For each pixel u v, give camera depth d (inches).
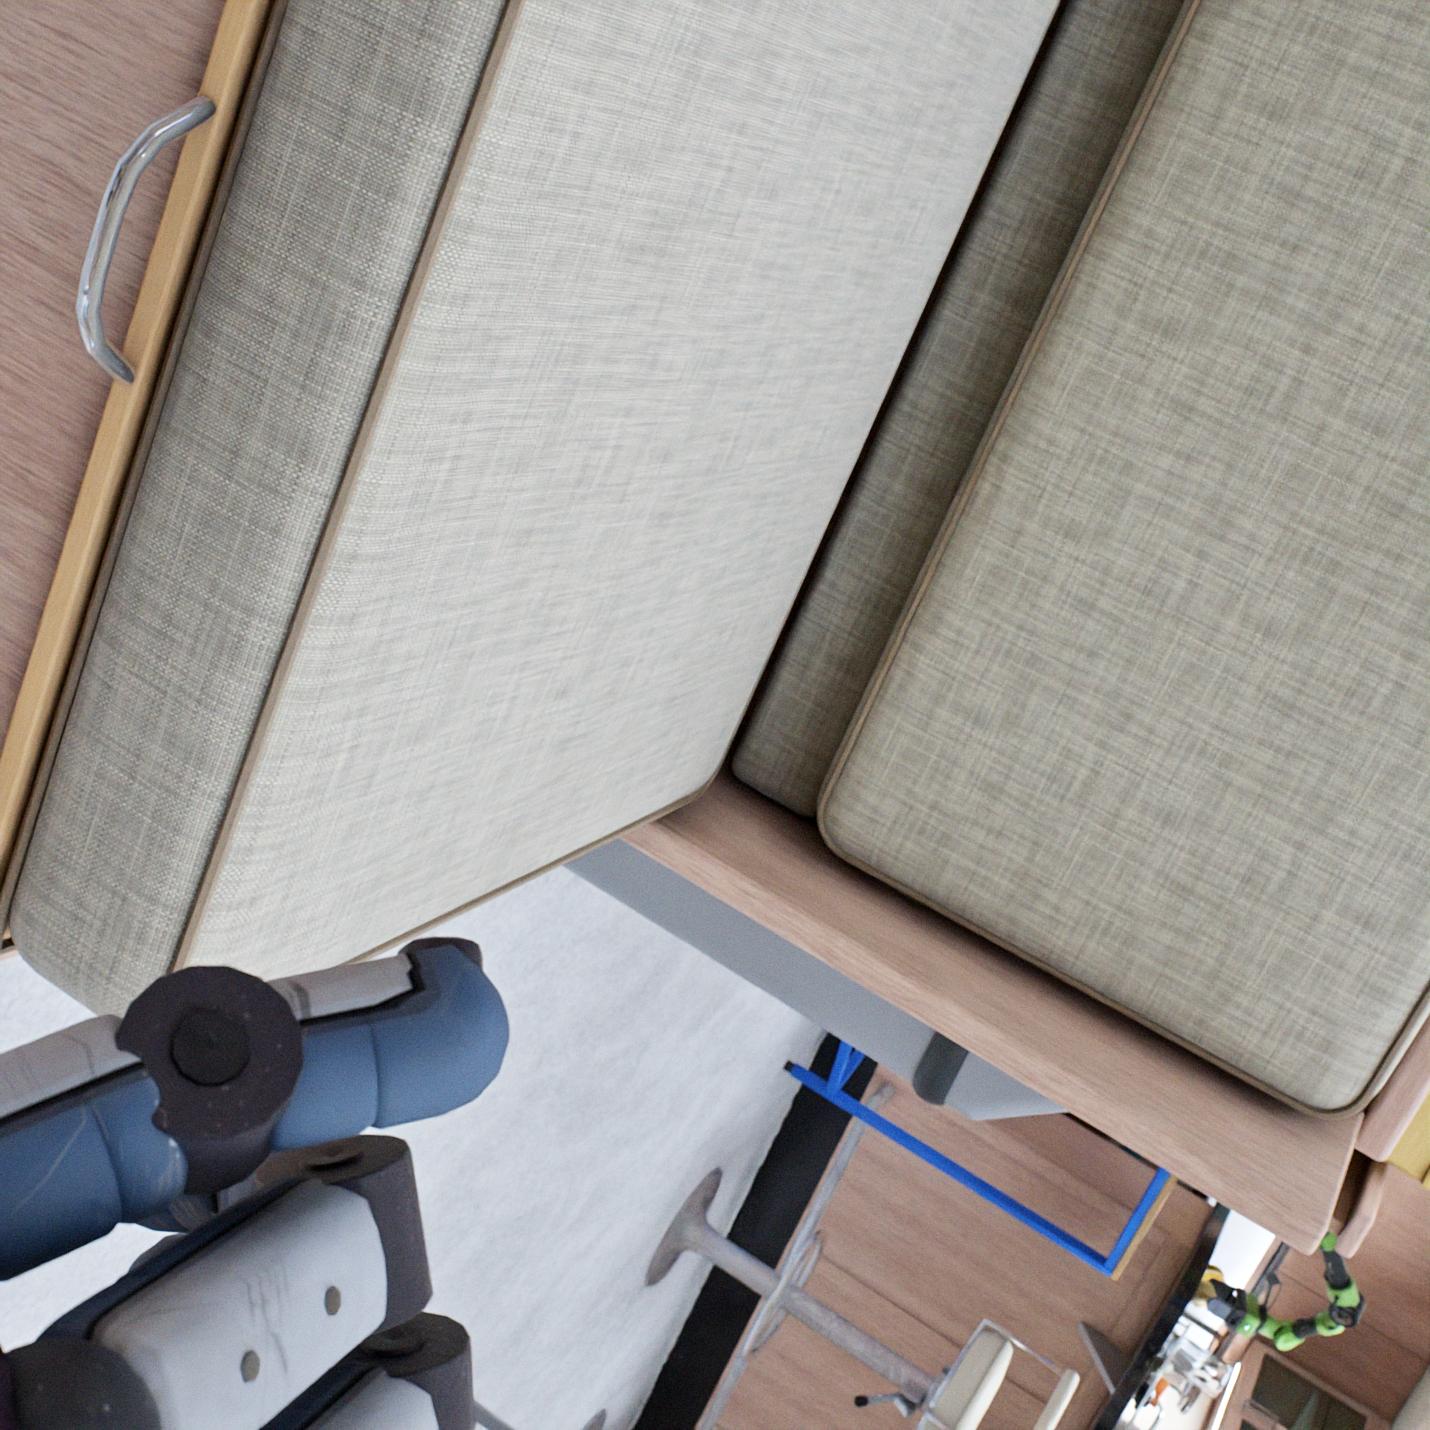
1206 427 42.98
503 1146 111.63
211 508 27.61
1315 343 41.84
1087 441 43.93
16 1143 5.49
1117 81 44.05
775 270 34.98
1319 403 42.07
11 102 28.61
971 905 47.29
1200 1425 269.51
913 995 44.99
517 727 35.58
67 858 29.90
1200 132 41.80
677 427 34.72
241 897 29.79
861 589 48.61
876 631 48.63
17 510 29.84
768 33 30.30
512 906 93.23
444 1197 106.74
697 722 44.80
